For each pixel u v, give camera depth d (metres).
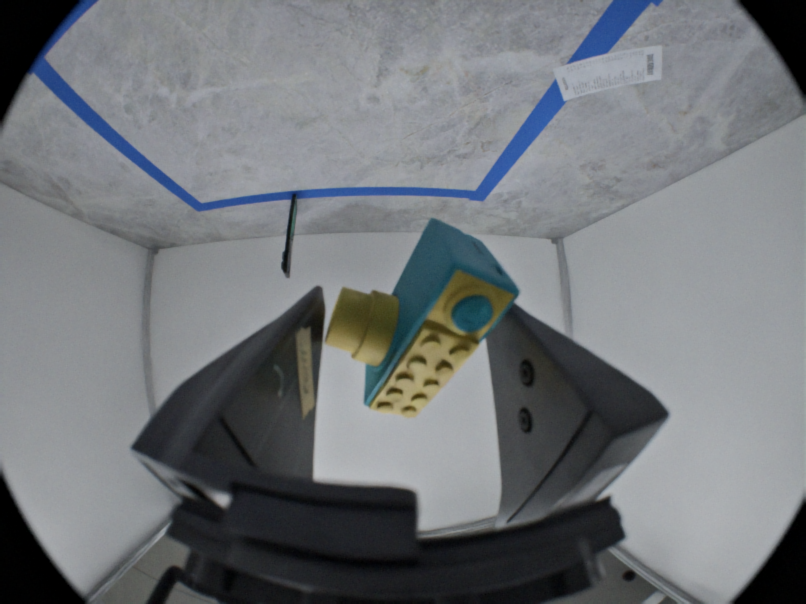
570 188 0.445
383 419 0.652
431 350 0.082
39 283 0.168
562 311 0.755
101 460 0.270
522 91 0.226
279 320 0.075
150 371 0.557
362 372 0.659
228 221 0.526
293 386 0.074
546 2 0.106
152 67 0.107
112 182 0.241
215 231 0.569
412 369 0.087
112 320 0.427
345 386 0.650
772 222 0.122
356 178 0.426
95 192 0.236
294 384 0.074
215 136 0.252
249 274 0.646
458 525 0.636
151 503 0.387
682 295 0.352
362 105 0.256
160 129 0.197
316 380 0.093
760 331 0.163
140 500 0.348
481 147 0.345
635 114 0.210
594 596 0.530
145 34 0.066
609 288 0.576
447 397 0.680
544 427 0.057
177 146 0.242
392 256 0.703
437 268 0.078
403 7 0.131
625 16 0.085
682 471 0.272
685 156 0.246
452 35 0.161
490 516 0.651
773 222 0.120
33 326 0.146
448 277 0.072
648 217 0.425
